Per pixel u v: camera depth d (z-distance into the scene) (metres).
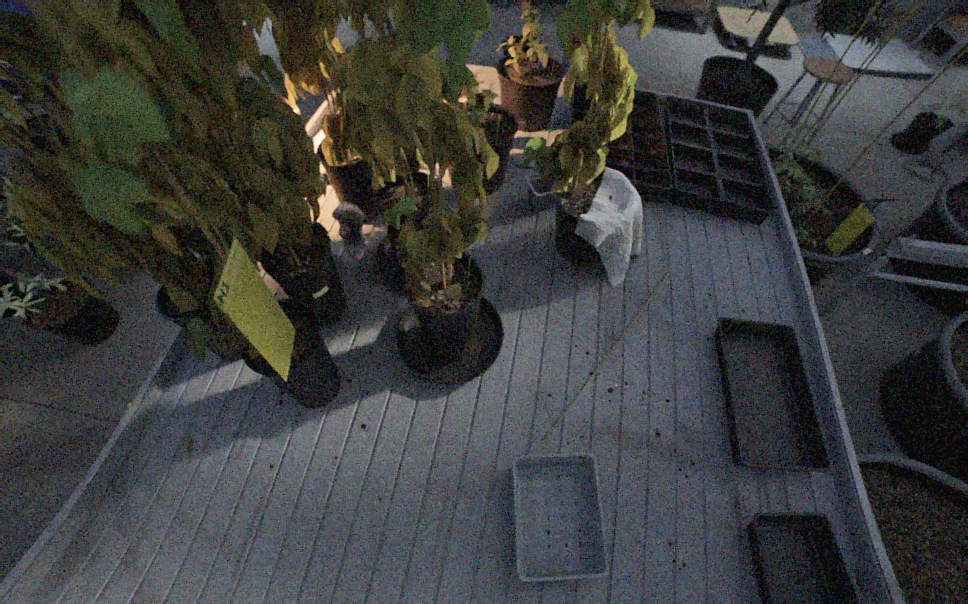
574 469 0.866
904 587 1.106
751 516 0.809
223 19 0.489
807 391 0.909
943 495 1.238
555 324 1.057
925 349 1.592
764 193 1.270
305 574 0.750
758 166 1.335
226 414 0.914
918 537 1.168
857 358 1.845
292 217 0.766
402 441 0.897
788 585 0.737
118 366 1.774
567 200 1.058
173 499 0.808
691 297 1.110
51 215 0.520
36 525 1.424
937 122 2.666
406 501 0.831
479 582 0.752
